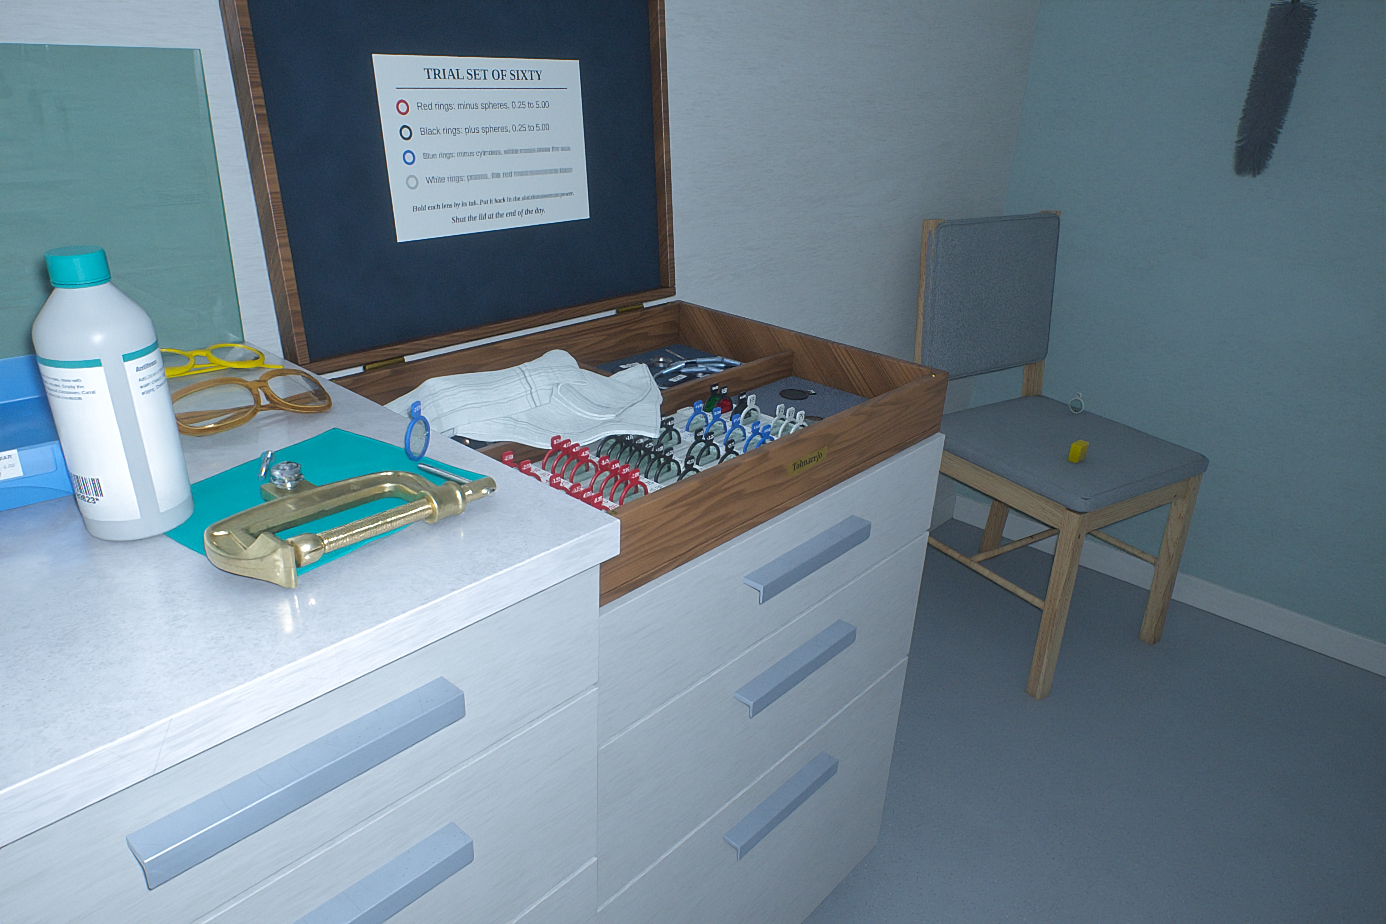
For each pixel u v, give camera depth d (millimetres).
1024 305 2218
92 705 487
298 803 553
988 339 2178
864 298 2048
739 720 1023
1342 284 1999
